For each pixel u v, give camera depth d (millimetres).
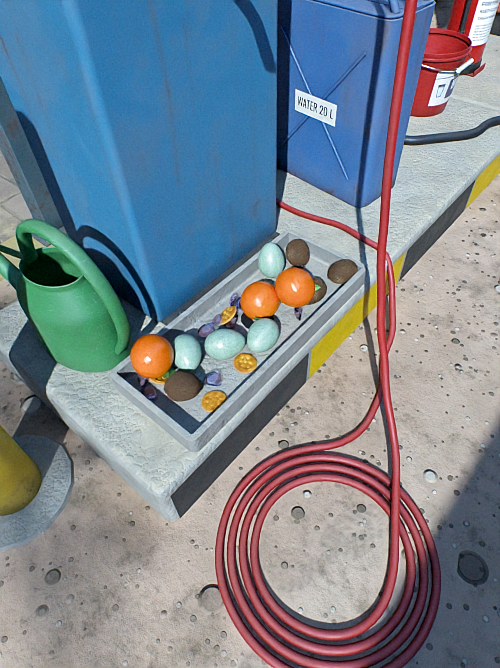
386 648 725
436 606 758
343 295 967
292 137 1246
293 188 1291
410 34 591
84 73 607
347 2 952
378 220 1186
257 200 1029
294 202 1249
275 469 917
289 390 983
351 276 991
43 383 907
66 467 941
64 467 941
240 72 803
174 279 942
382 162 1150
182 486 798
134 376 891
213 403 840
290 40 1079
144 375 830
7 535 860
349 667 711
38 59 657
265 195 1044
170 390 820
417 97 1470
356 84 1016
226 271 1069
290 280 889
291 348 888
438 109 1505
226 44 749
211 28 712
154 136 729
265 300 916
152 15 628
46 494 906
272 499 879
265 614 760
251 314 931
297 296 892
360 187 1174
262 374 841
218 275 1056
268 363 851
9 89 773
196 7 674
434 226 1236
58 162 820
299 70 1102
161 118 723
